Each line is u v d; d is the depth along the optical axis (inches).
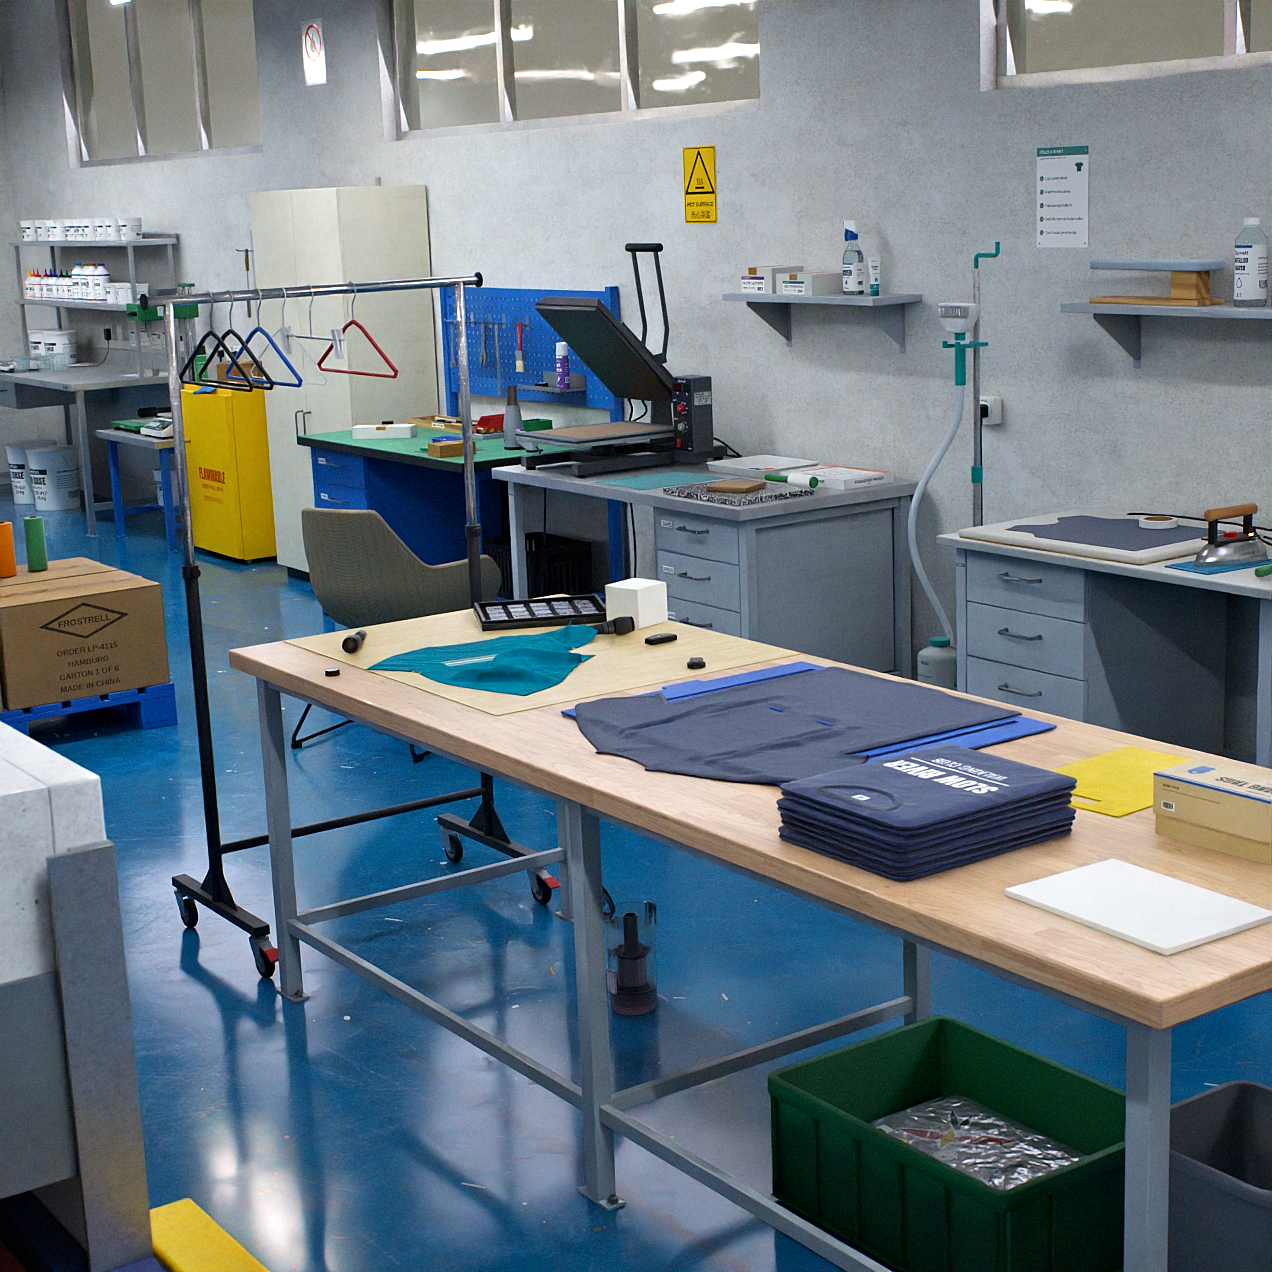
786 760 140.01
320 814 245.14
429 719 156.69
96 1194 75.63
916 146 265.53
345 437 350.82
